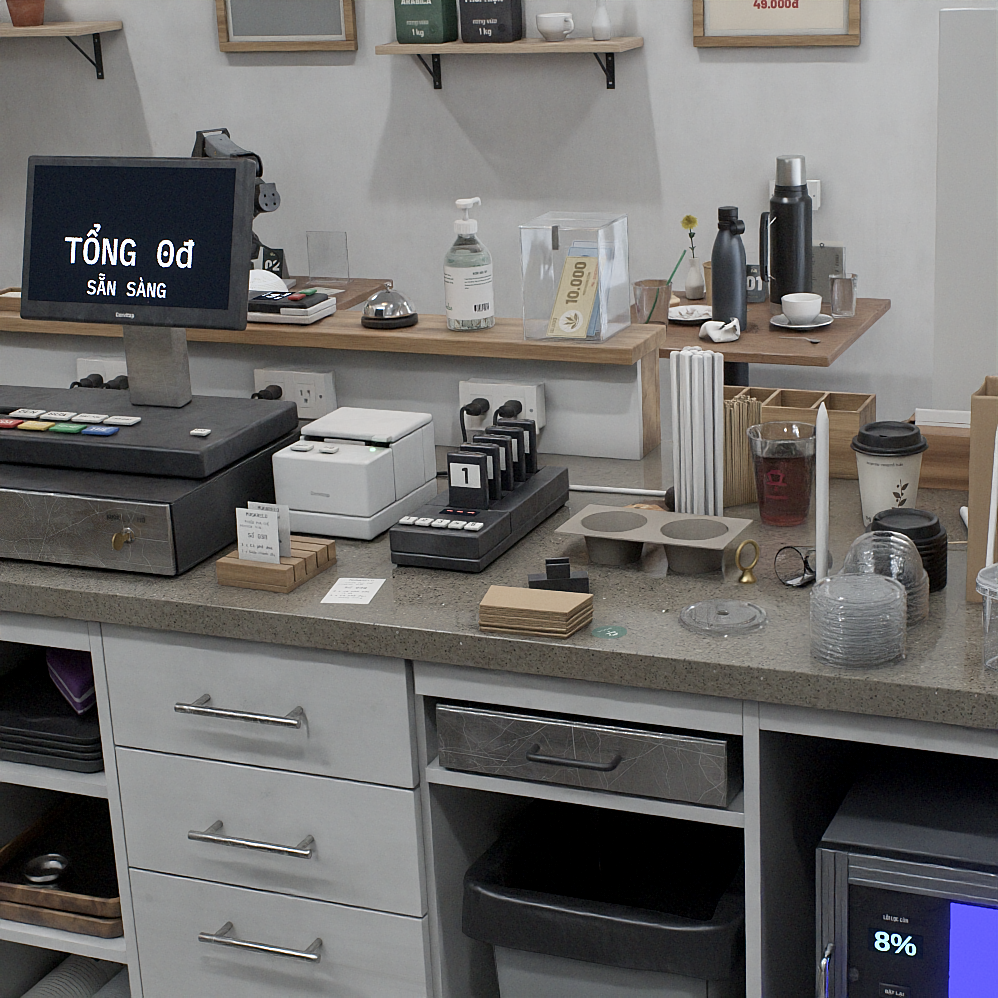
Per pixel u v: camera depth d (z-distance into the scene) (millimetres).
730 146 4951
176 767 2486
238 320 2562
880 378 4976
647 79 4983
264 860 2475
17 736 2612
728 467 2615
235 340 3009
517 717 2279
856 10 4711
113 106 5615
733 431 2603
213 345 3081
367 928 2443
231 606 2358
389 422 2643
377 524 2564
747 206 4979
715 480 2534
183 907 2550
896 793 2301
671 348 4449
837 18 4745
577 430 2880
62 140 5715
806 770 2363
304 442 2626
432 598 2352
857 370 4993
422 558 2444
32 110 5725
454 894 2465
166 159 2596
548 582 2332
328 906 2457
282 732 2406
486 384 2871
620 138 5057
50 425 2616
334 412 2705
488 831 2550
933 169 4772
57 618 2491
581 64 5039
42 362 3218
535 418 2856
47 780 2594
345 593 2381
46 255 2670
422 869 2396
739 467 2622
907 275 4873
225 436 2544
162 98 5545
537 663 2213
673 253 5092
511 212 5234
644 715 2203
